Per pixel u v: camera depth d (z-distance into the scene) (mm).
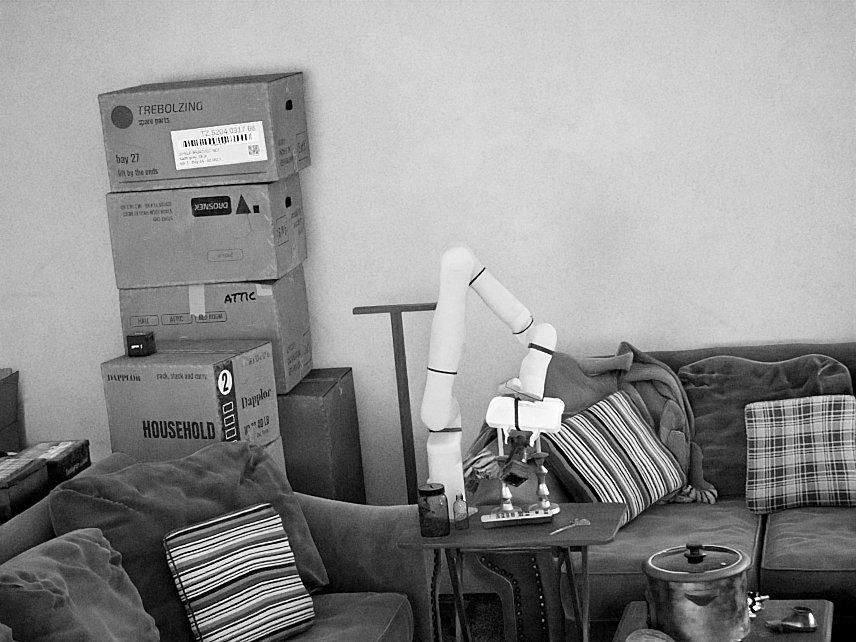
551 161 6532
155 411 6052
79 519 5115
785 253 6433
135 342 6151
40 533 5129
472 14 6492
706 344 6543
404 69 6574
